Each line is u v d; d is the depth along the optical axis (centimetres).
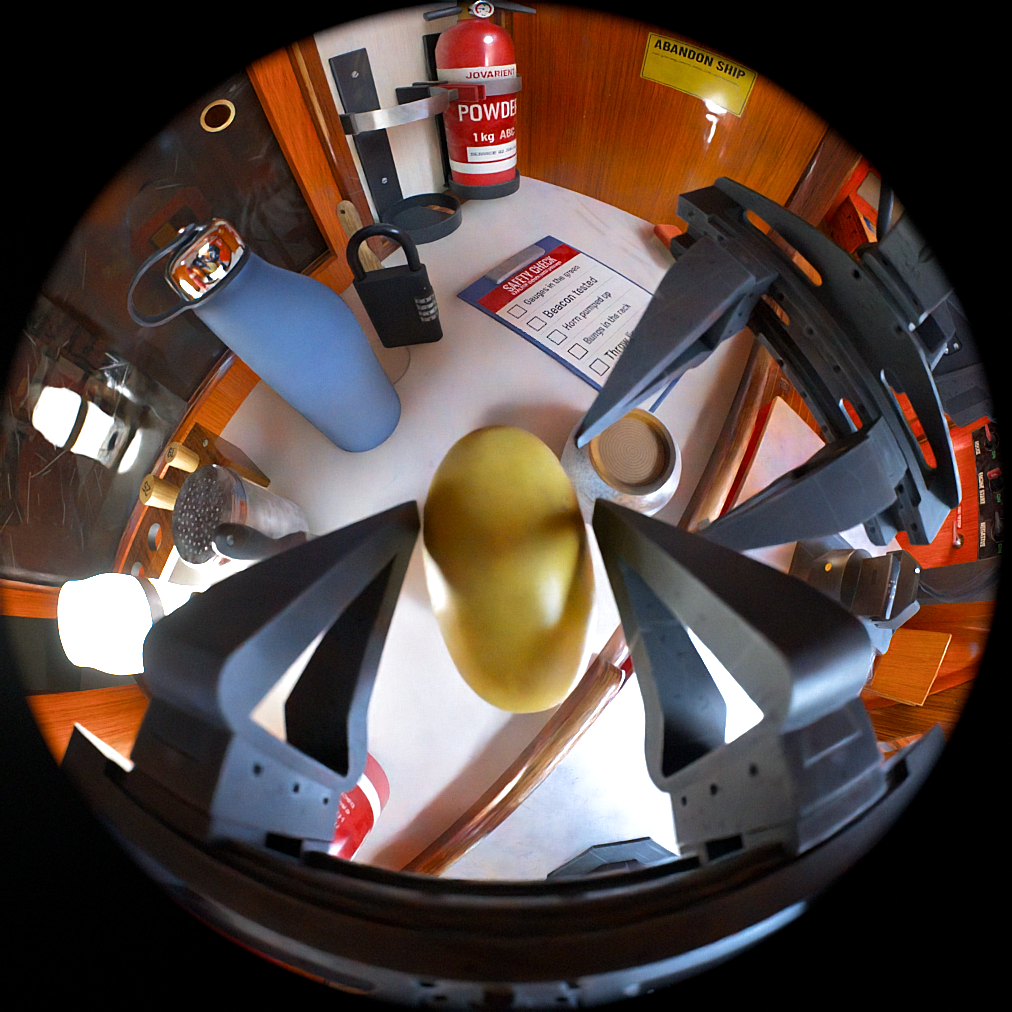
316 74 9.2
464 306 31.9
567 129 27.2
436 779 22.9
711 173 22.9
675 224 33.2
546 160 33.9
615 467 21.2
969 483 29.5
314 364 16.7
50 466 22.9
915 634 40.0
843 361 6.8
